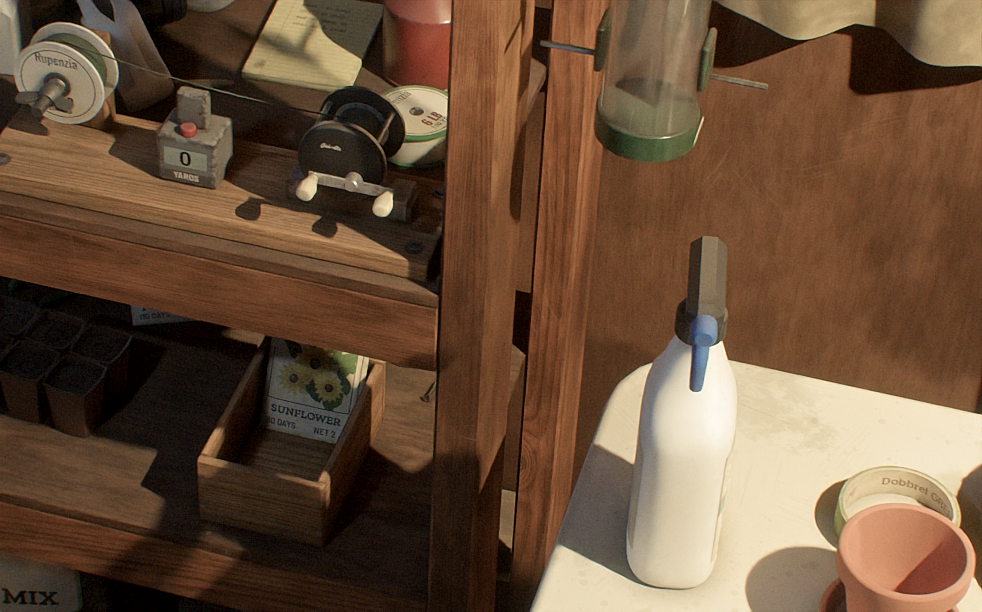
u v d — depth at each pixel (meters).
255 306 1.805
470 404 1.808
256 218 1.779
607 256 2.381
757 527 1.696
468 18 1.587
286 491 1.958
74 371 2.067
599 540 1.679
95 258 1.819
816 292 2.338
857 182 2.243
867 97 2.181
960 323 2.314
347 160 1.730
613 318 2.429
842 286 2.324
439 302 1.756
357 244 1.761
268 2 2.035
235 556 1.992
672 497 1.586
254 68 1.948
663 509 1.594
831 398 1.805
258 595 2.015
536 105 2.288
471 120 1.639
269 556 1.981
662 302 2.399
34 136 1.843
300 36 1.987
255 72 1.944
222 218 1.777
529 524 2.324
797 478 1.737
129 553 2.027
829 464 1.749
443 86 1.938
